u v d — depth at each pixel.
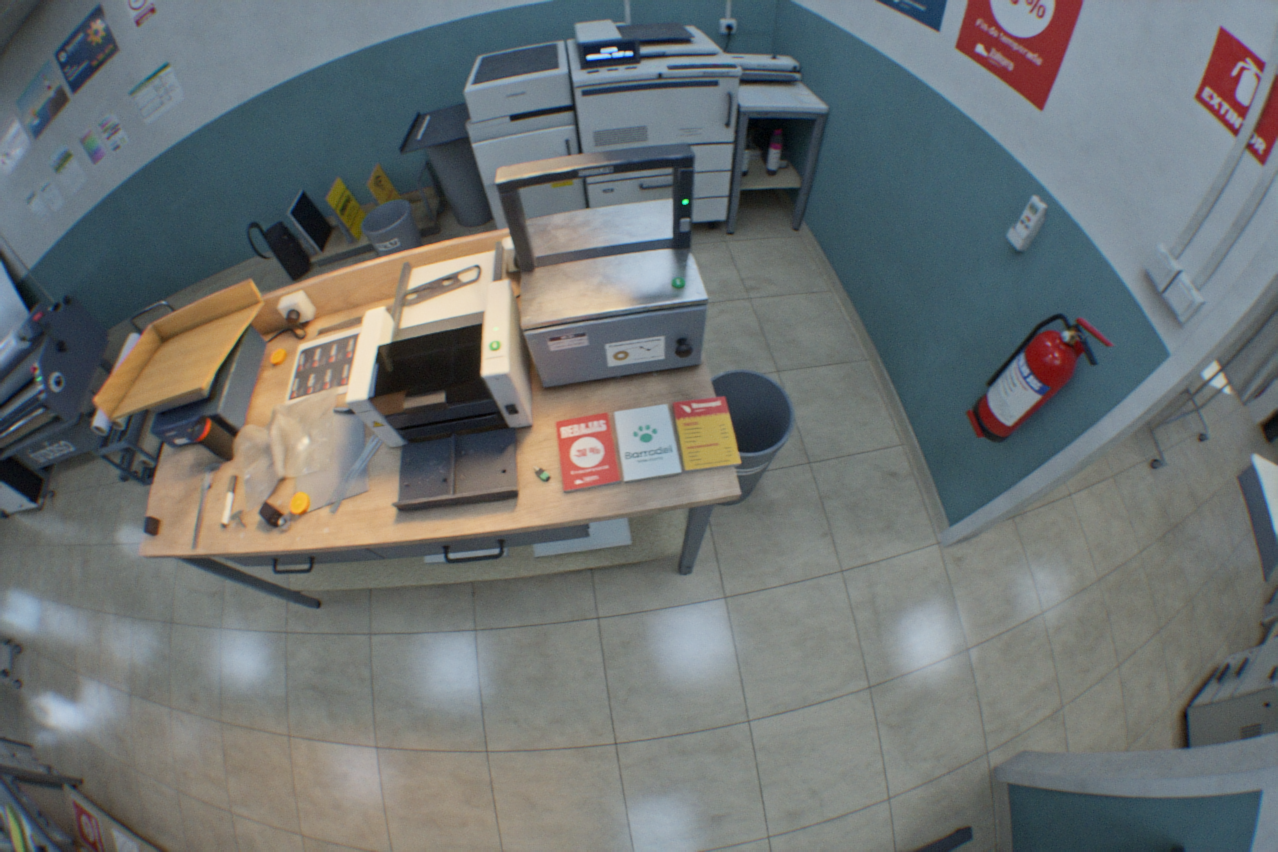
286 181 2.322
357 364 0.809
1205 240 0.405
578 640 1.549
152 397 0.783
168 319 0.947
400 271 1.103
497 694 1.458
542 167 0.699
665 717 1.405
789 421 1.380
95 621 1.462
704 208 2.323
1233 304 0.367
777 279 2.327
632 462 0.891
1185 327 0.518
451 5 1.706
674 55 1.726
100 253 2.033
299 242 2.487
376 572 1.505
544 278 0.860
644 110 1.798
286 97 1.845
